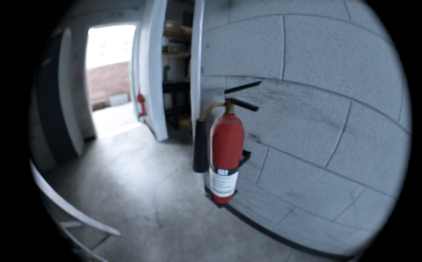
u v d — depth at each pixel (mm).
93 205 376
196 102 533
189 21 1794
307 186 267
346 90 145
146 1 959
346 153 168
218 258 338
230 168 349
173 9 1441
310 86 213
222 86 412
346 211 143
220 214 629
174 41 1743
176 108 1604
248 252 365
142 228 425
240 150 338
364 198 95
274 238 412
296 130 270
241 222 568
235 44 318
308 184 264
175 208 636
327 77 174
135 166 949
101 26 654
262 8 206
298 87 237
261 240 430
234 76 363
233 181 389
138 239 341
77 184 424
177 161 1119
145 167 967
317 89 202
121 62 3290
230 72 369
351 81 127
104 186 599
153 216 536
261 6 204
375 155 89
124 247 239
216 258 337
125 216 453
